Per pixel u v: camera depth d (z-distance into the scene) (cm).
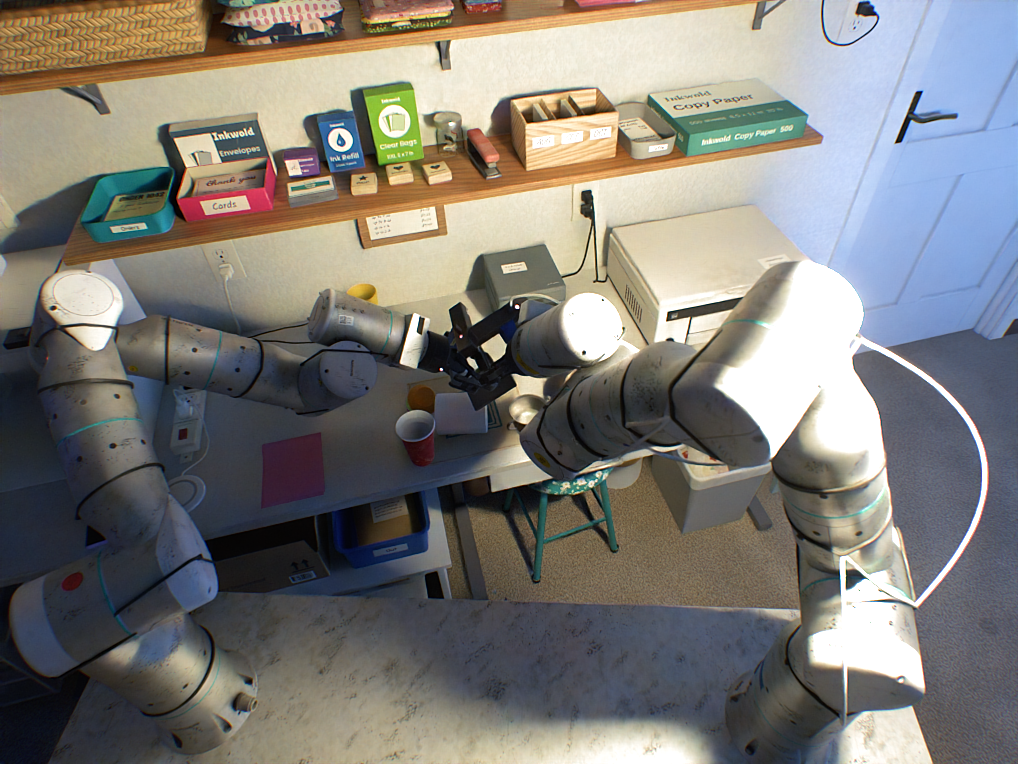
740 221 166.9
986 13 164.9
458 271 170.7
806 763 93.3
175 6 96.6
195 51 102.1
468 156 139.7
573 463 84.5
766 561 193.9
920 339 257.9
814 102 162.0
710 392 50.7
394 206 126.8
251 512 127.5
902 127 181.1
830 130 169.2
